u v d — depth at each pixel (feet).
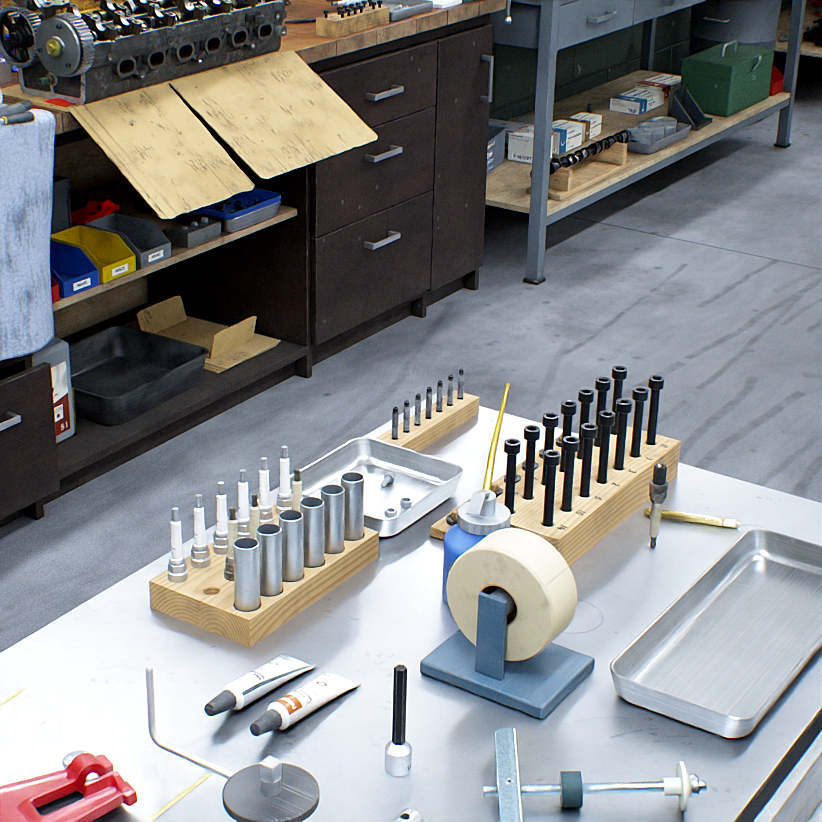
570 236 17.793
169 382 12.753
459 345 14.825
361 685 4.865
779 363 14.614
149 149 10.810
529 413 13.494
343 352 14.607
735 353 14.807
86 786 4.250
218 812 4.309
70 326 14.028
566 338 15.045
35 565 11.027
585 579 5.468
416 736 4.638
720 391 14.007
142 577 5.411
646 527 5.814
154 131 10.952
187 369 12.908
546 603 4.677
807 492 12.297
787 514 5.930
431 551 5.618
